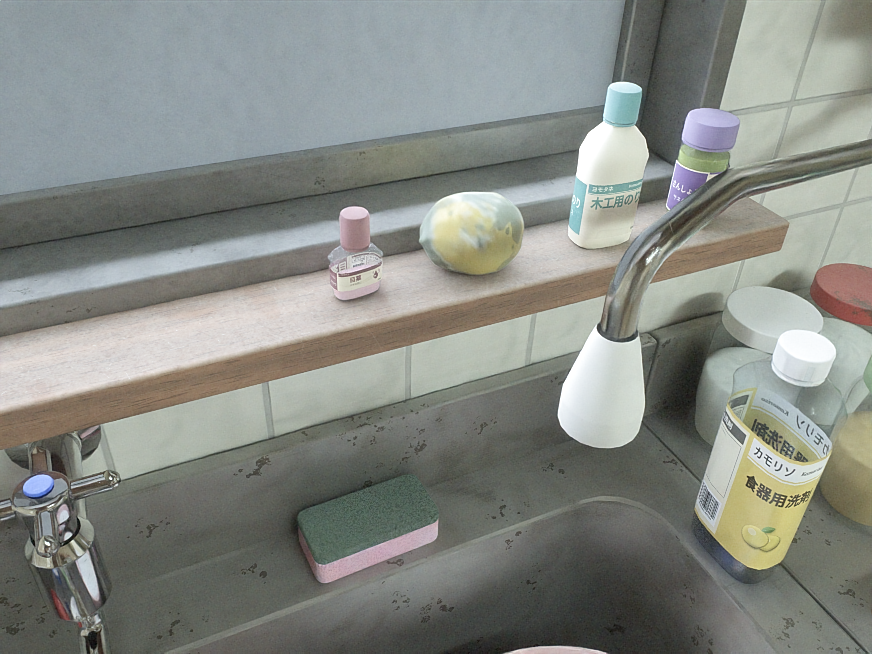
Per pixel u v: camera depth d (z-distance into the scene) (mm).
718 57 549
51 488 378
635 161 502
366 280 473
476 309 491
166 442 533
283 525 599
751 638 565
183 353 431
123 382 411
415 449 617
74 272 458
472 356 615
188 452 546
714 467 572
